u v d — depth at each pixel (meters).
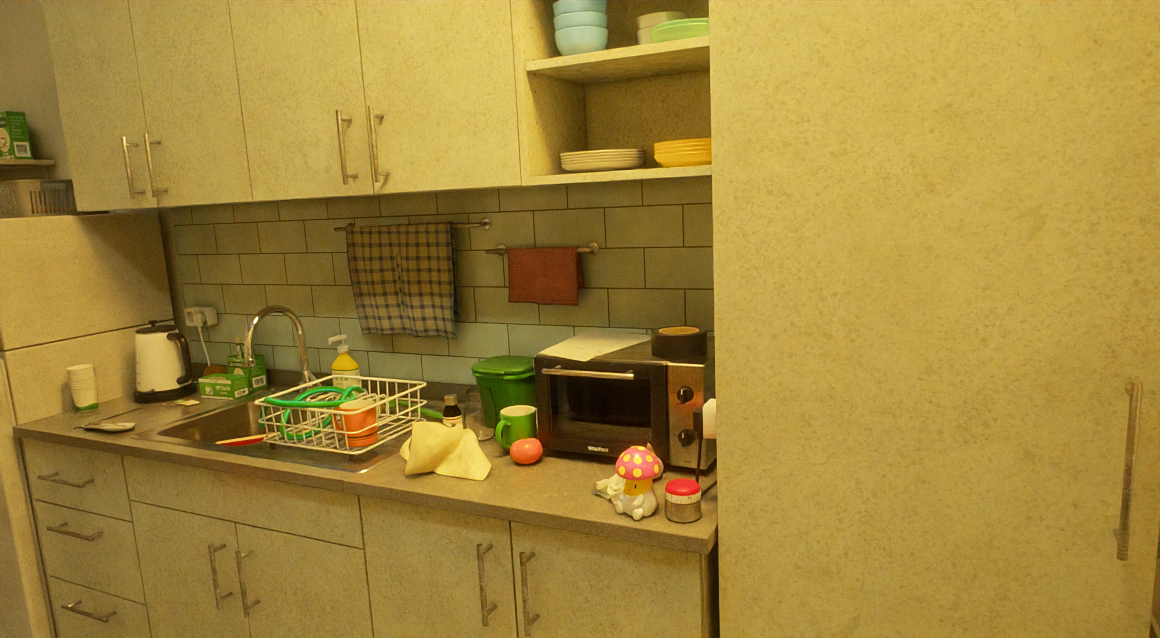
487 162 1.615
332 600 1.704
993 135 0.999
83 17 2.108
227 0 1.861
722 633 1.312
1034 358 1.024
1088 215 0.968
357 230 2.139
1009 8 0.966
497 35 1.549
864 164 1.075
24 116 2.748
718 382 1.232
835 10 1.056
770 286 1.166
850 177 1.086
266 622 1.824
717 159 1.167
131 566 2.039
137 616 2.070
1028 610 1.085
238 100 1.904
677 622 1.316
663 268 1.811
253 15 1.831
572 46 1.542
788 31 1.088
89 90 2.154
